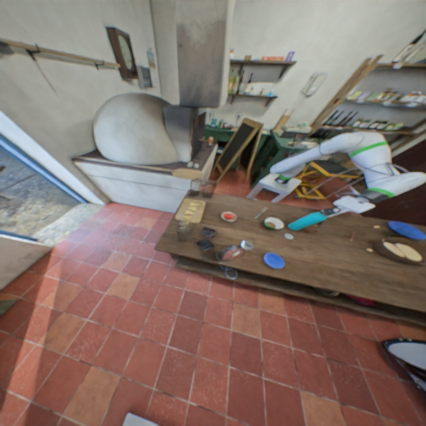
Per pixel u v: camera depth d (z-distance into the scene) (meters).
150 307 1.039
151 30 1.652
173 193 1.367
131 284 1.154
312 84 1.762
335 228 0.831
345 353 0.896
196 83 0.793
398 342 0.936
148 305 1.048
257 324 0.989
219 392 0.759
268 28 1.485
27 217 1.669
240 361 0.850
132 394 0.743
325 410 0.730
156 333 0.931
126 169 1.193
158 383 0.774
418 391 0.791
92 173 1.369
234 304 1.076
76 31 1.004
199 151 1.532
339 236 0.785
